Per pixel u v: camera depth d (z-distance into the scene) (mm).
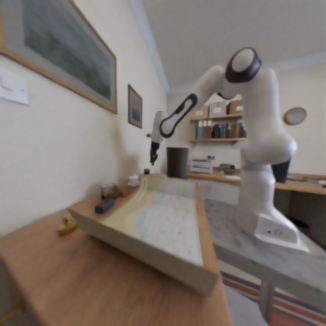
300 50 1231
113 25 677
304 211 1306
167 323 157
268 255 315
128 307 172
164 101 2008
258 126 365
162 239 306
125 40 801
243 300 562
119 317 162
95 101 563
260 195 381
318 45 1169
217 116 1604
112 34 673
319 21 961
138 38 981
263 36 1098
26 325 257
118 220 383
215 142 1847
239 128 1523
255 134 366
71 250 266
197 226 365
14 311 237
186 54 1328
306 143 1400
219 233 396
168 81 1849
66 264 233
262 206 380
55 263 234
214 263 245
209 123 1641
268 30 1044
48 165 400
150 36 1117
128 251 221
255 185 389
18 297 246
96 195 587
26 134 343
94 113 578
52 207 419
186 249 277
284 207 1543
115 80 701
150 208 470
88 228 262
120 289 194
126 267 231
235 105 1505
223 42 1170
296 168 1458
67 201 470
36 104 361
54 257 247
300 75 1372
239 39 1134
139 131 1095
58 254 255
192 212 446
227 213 530
